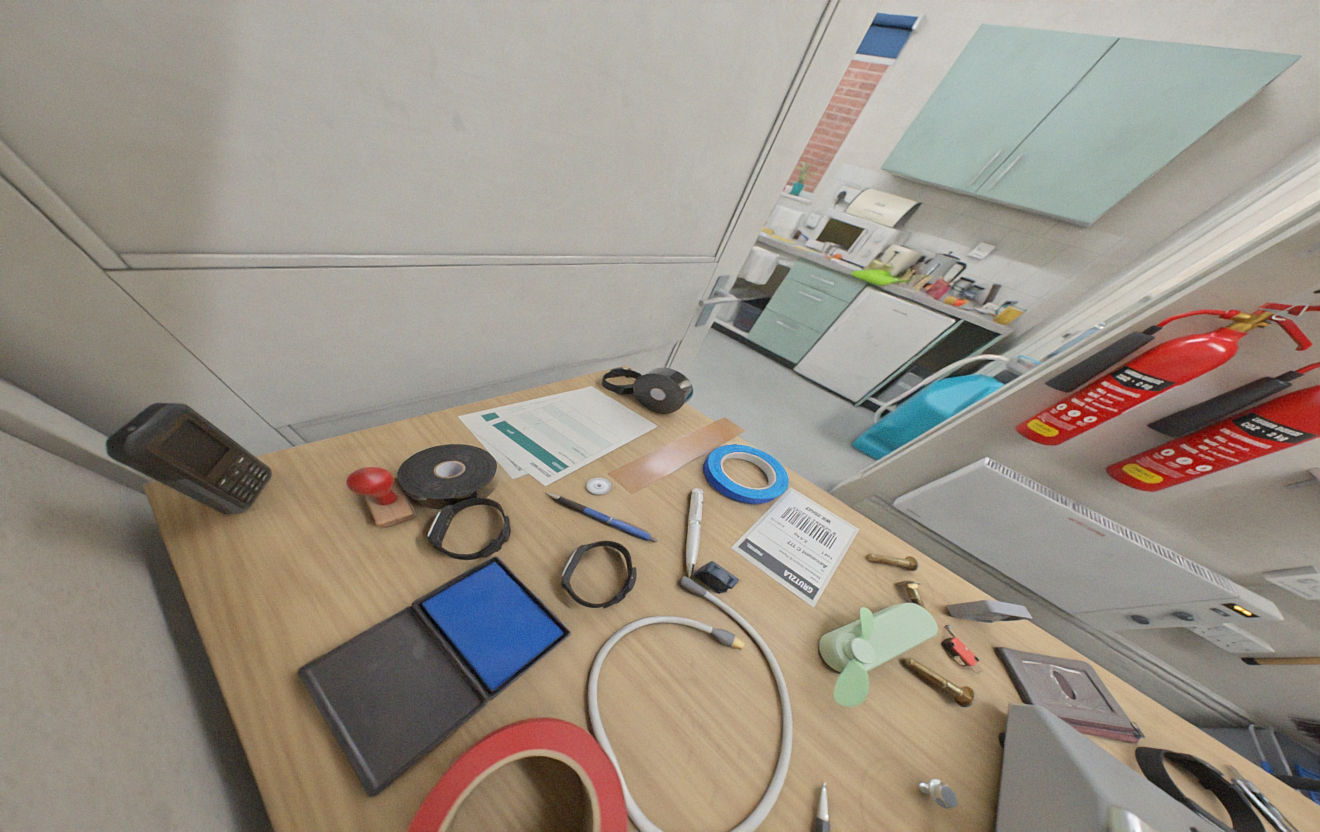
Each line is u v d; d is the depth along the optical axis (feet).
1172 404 2.919
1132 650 4.023
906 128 6.690
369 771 0.695
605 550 1.180
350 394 1.535
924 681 1.091
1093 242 5.978
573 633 0.970
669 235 1.992
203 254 0.959
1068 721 1.075
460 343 1.675
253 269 1.034
